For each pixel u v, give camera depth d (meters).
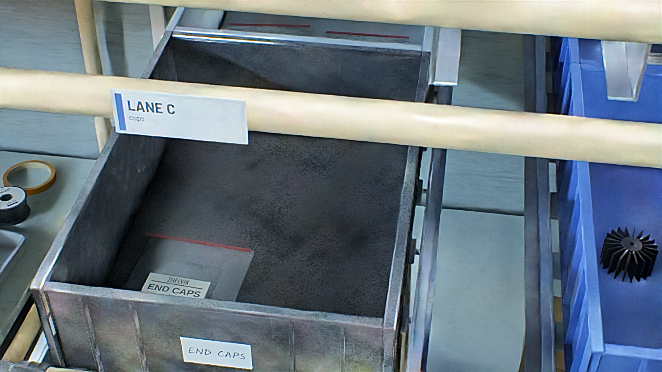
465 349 1.461
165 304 0.767
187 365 0.827
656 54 1.190
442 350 1.458
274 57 1.067
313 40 1.060
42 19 1.673
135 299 0.769
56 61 1.721
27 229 1.647
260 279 0.937
